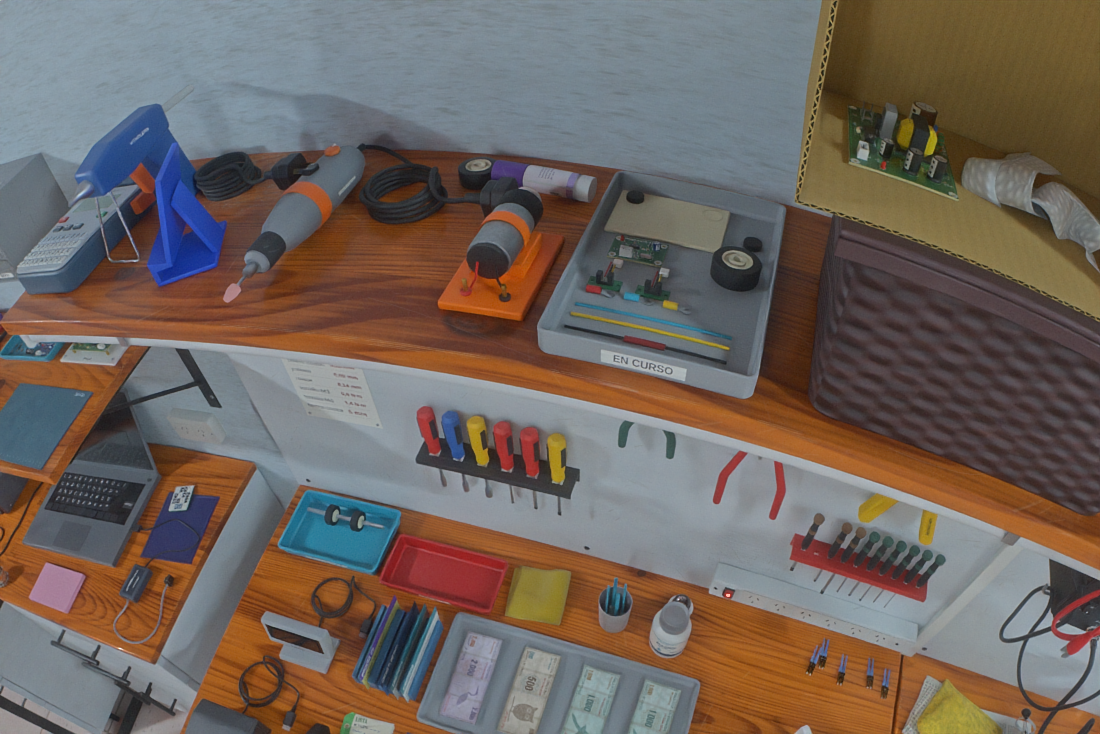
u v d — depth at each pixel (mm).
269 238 505
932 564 898
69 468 1402
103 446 1332
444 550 1275
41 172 672
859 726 1131
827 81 351
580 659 1201
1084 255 290
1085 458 359
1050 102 278
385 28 471
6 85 527
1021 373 329
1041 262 285
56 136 624
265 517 1483
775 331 479
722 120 489
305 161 578
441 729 1171
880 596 1059
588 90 500
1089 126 275
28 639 1567
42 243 566
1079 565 449
